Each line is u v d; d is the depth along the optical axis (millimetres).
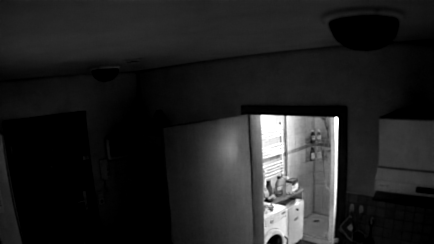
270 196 4035
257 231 3101
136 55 2233
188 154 2507
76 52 1714
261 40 1861
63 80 3529
